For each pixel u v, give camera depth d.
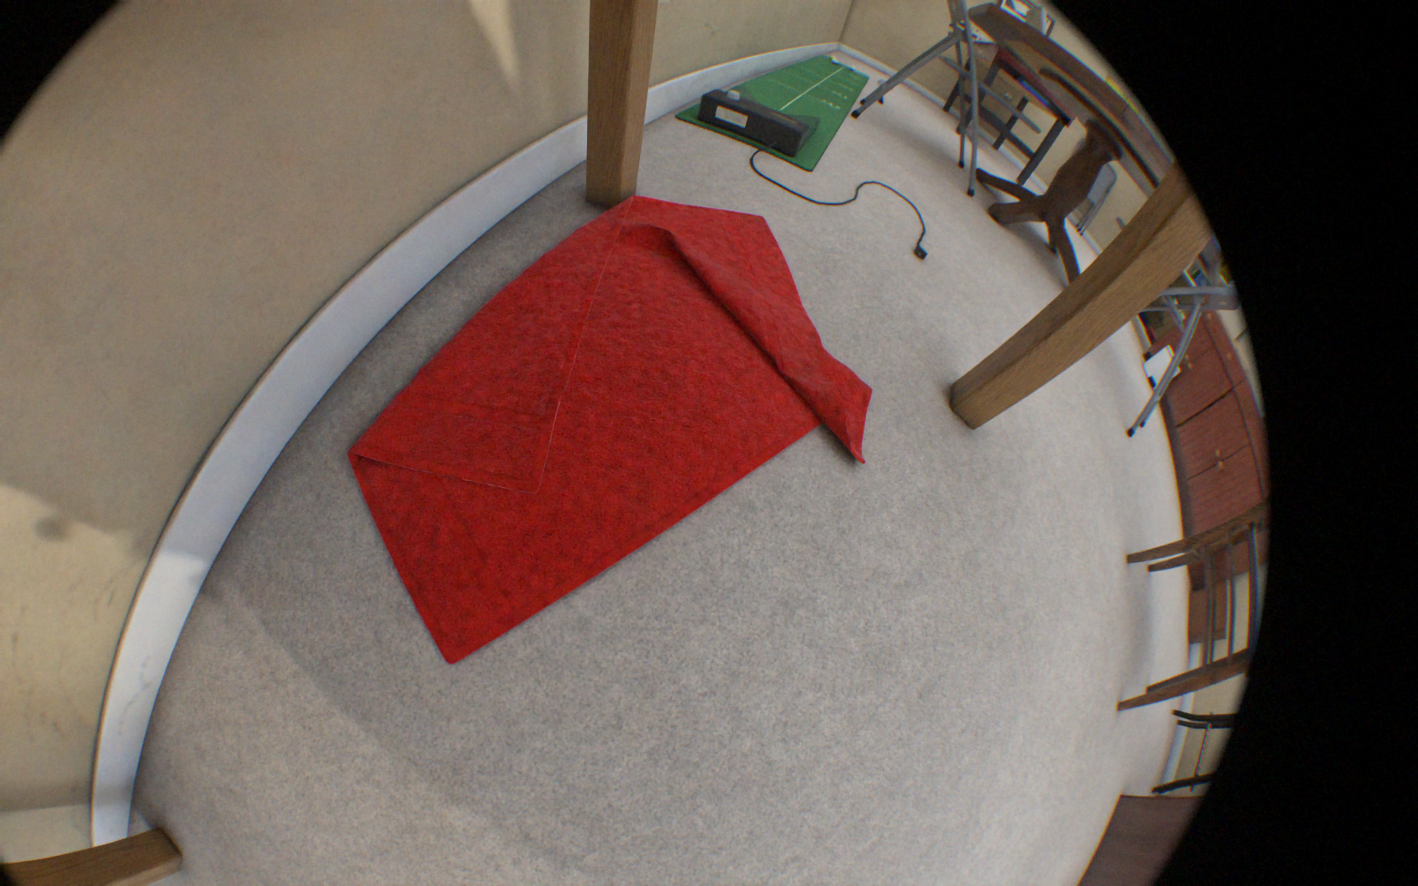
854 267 0.515
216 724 0.318
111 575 0.234
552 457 0.406
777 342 0.435
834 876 0.281
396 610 0.367
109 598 0.235
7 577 0.097
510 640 0.362
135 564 0.265
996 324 0.515
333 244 0.327
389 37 0.184
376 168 0.303
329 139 0.234
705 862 0.298
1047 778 0.274
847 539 0.390
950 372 0.464
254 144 0.177
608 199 0.509
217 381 0.292
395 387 0.434
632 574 0.380
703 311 0.463
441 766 0.326
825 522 0.395
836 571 0.381
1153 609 0.329
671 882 0.292
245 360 0.312
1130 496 0.422
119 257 0.132
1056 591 0.366
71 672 0.180
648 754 0.333
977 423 0.422
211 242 0.206
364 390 0.433
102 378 0.168
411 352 0.447
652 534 0.386
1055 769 0.276
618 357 0.441
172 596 0.318
